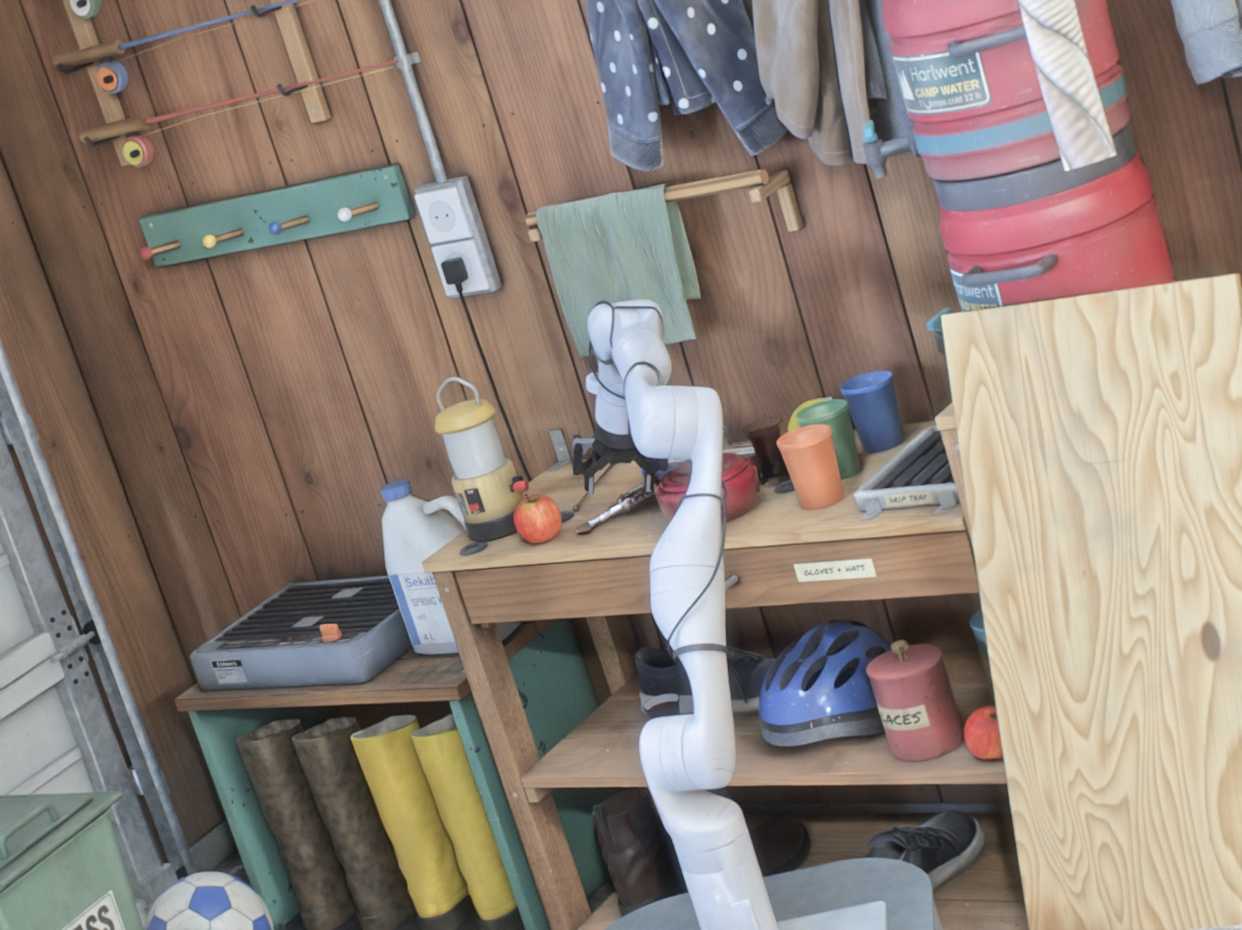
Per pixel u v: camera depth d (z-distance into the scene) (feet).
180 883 14.259
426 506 13.722
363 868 14.415
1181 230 11.452
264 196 14.260
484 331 13.852
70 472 15.584
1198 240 11.427
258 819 14.906
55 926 12.454
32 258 15.498
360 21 13.512
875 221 12.273
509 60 13.085
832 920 10.823
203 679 14.518
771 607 13.500
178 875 15.713
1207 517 10.262
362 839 14.398
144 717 15.887
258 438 15.105
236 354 14.941
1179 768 10.469
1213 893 10.452
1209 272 11.456
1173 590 10.385
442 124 13.473
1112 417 10.447
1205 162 11.273
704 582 10.532
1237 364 10.111
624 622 14.009
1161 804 10.535
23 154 15.274
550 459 13.941
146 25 14.345
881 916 10.725
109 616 15.731
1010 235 10.596
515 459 14.077
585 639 14.299
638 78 12.156
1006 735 10.914
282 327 14.656
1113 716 10.611
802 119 11.782
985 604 10.894
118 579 15.816
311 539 15.182
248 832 14.833
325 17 13.628
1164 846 10.552
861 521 11.445
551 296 13.513
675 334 12.813
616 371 11.806
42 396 15.462
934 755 11.827
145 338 15.304
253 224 14.385
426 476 14.485
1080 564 10.611
